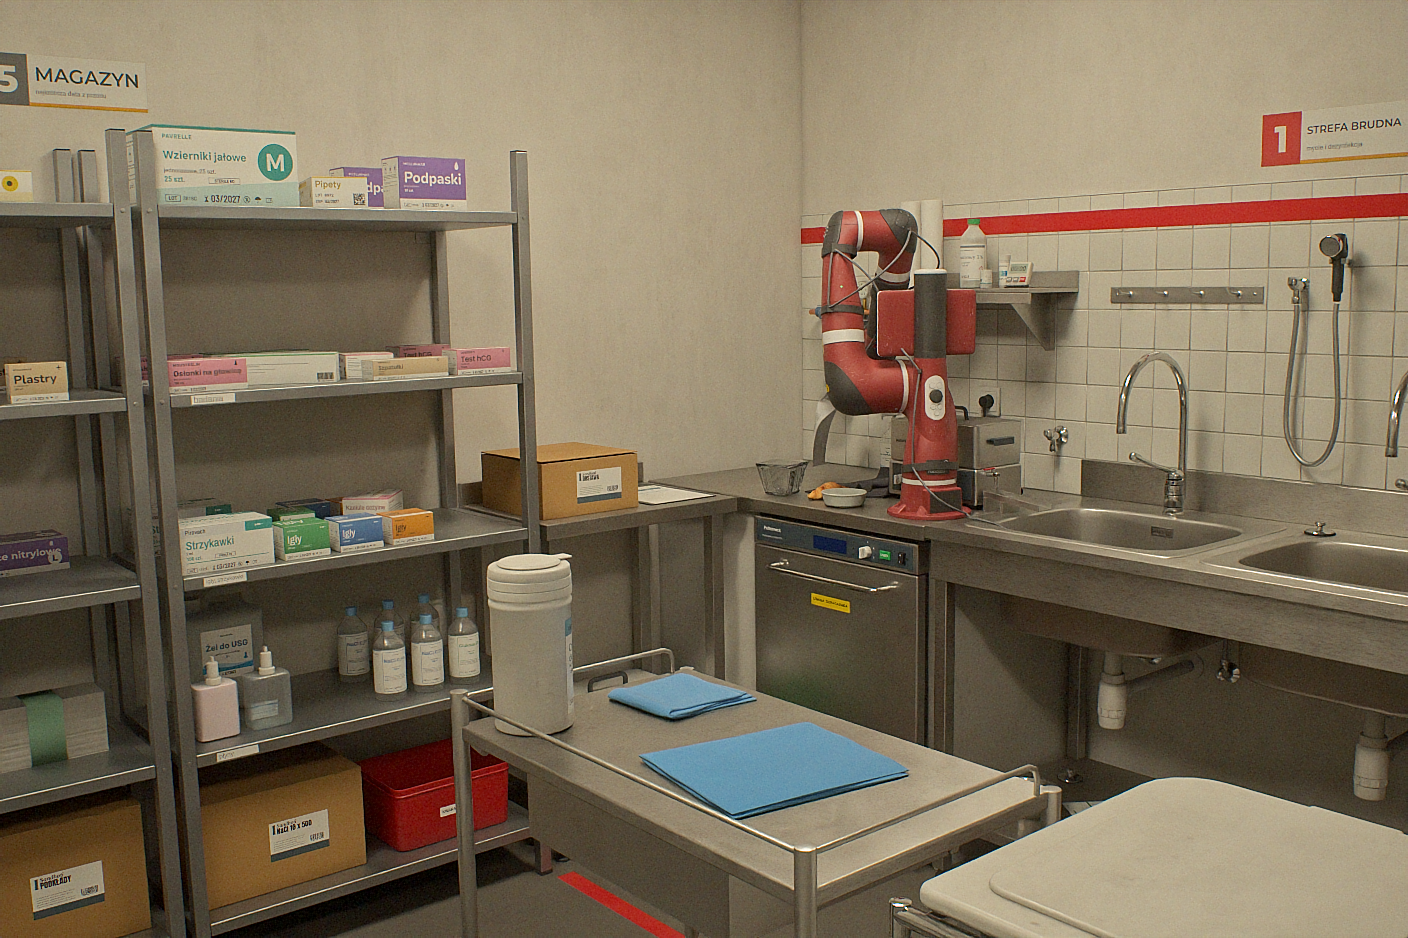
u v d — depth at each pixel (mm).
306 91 3227
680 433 4078
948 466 3274
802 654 3563
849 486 3657
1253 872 1237
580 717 1954
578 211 3765
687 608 3982
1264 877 1226
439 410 3530
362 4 3296
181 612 2716
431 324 3504
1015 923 1165
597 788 1674
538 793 1818
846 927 3063
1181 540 3199
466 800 1936
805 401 4383
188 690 2740
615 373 3901
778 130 4216
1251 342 3168
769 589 3640
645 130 3886
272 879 2971
